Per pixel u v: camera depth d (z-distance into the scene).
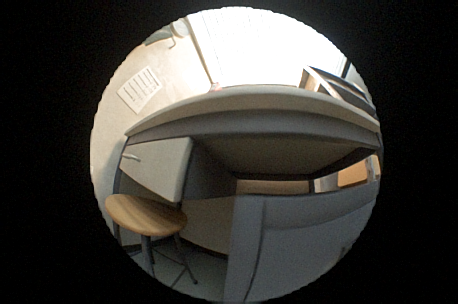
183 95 0.691
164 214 0.213
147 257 0.064
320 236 0.065
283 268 0.057
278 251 0.074
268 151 0.288
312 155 0.272
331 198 0.083
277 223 0.092
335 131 0.098
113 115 0.164
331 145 0.192
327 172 0.344
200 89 0.935
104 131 0.128
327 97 0.092
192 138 0.158
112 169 0.187
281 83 1.030
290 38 0.563
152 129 0.196
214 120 0.147
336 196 0.081
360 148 0.135
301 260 0.056
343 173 0.315
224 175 0.342
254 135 0.132
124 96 0.195
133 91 0.241
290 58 0.937
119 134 0.227
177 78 0.558
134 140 0.218
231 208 0.601
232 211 0.592
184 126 0.159
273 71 1.297
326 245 0.053
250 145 0.265
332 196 0.084
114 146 0.202
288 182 0.595
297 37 0.489
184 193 0.138
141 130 0.221
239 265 0.073
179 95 0.643
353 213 0.054
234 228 0.099
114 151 0.203
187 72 0.646
